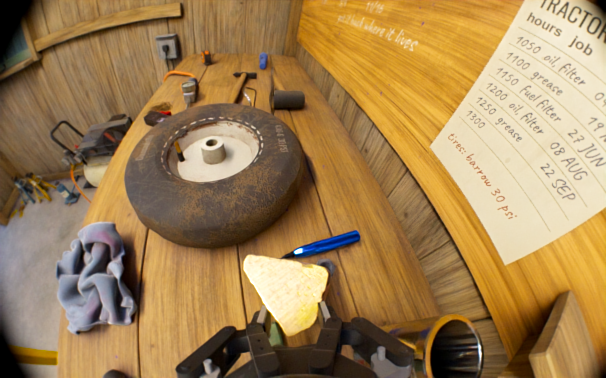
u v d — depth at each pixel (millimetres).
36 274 567
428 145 291
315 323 243
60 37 404
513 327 151
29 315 404
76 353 116
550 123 116
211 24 802
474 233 222
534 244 142
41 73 464
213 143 316
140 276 220
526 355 103
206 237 228
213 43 891
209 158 302
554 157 118
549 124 118
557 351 58
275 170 285
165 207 209
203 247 251
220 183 252
